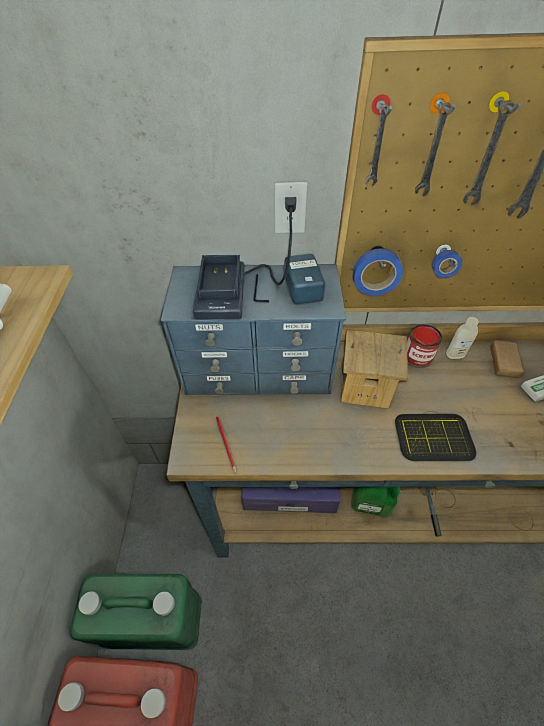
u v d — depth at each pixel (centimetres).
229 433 103.5
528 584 155.5
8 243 98.2
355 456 98.7
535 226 91.2
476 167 81.1
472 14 64.7
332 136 79.0
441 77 69.3
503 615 149.4
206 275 93.0
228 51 68.7
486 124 75.0
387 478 97.1
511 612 149.9
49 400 115.5
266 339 93.5
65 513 123.8
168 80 72.0
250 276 97.4
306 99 74.2
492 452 98.5
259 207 90.7
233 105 75.0
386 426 103.7
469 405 107.1
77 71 71.1
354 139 77.0
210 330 91.3
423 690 136.4
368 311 111.5
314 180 85.8
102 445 150.9
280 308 90.1
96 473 145.6
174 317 89.1
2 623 94.8
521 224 90.8
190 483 106.5
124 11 64.8
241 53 68.9
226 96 73.9
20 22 65.9
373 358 97.2
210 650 144.7
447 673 139.1
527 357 117.0
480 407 106.7
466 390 110.2
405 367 95.2
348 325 118.4
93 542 142.7
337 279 96.0
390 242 94.7
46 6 64.4
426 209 88.2
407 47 66.0
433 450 98.8
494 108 72.9
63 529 122.5
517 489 158.7
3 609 95.2
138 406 154.0
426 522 151.6
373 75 69.2
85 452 137.3
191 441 102.3
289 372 103.2
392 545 165.5
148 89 73.1
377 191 85.1
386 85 70.3
